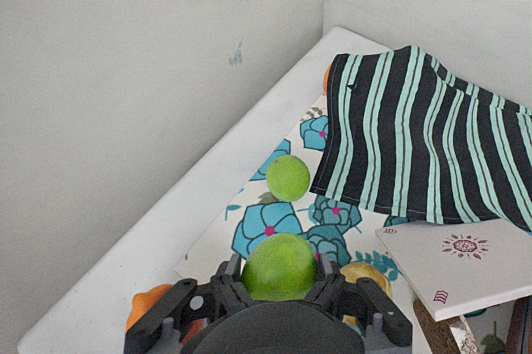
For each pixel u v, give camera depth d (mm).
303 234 430
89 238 475
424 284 324
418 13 700
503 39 642
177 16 444
